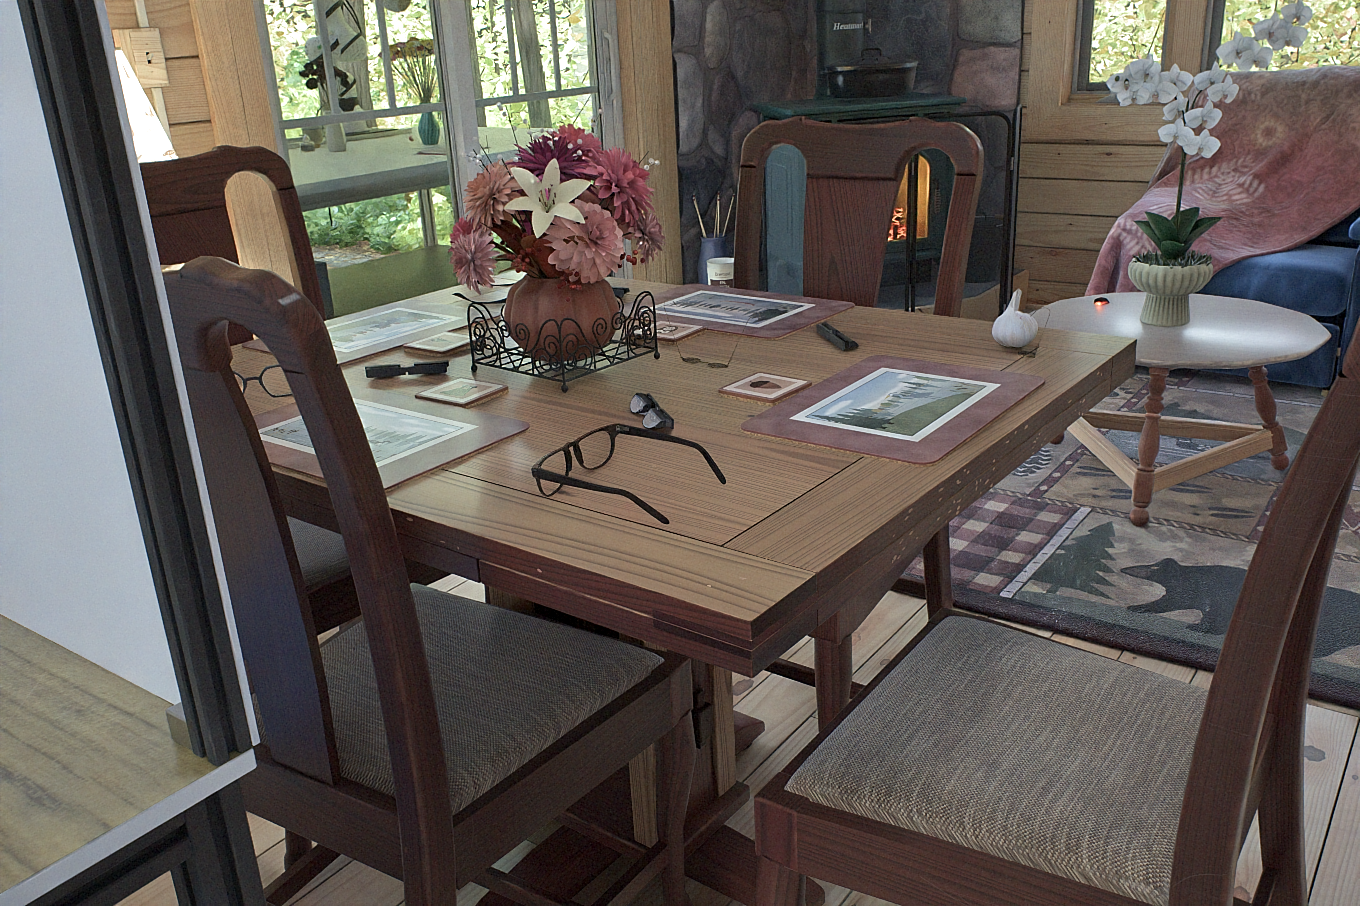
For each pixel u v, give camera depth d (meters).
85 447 0.843
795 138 1.898
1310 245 3.666
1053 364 1.438
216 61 2.792
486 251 1.405
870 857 1.118
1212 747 0.903
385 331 1.744
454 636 1.460
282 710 1.201
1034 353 1.487
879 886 1.125
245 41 2.849
